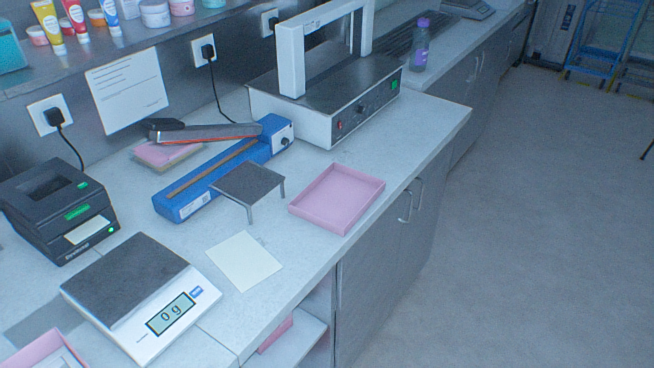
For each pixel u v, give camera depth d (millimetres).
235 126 1123
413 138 1352
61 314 910
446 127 1403
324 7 1270
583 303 1956
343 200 1124
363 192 1149
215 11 1145
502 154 2831
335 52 1523
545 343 1804
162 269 880
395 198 1191
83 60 907
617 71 3792
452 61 1767
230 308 877
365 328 1541
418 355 1760
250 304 884
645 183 2613
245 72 1599
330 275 1159
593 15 3692
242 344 817
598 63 3917
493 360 1746
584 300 1968
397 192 1186
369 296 1440
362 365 1726
